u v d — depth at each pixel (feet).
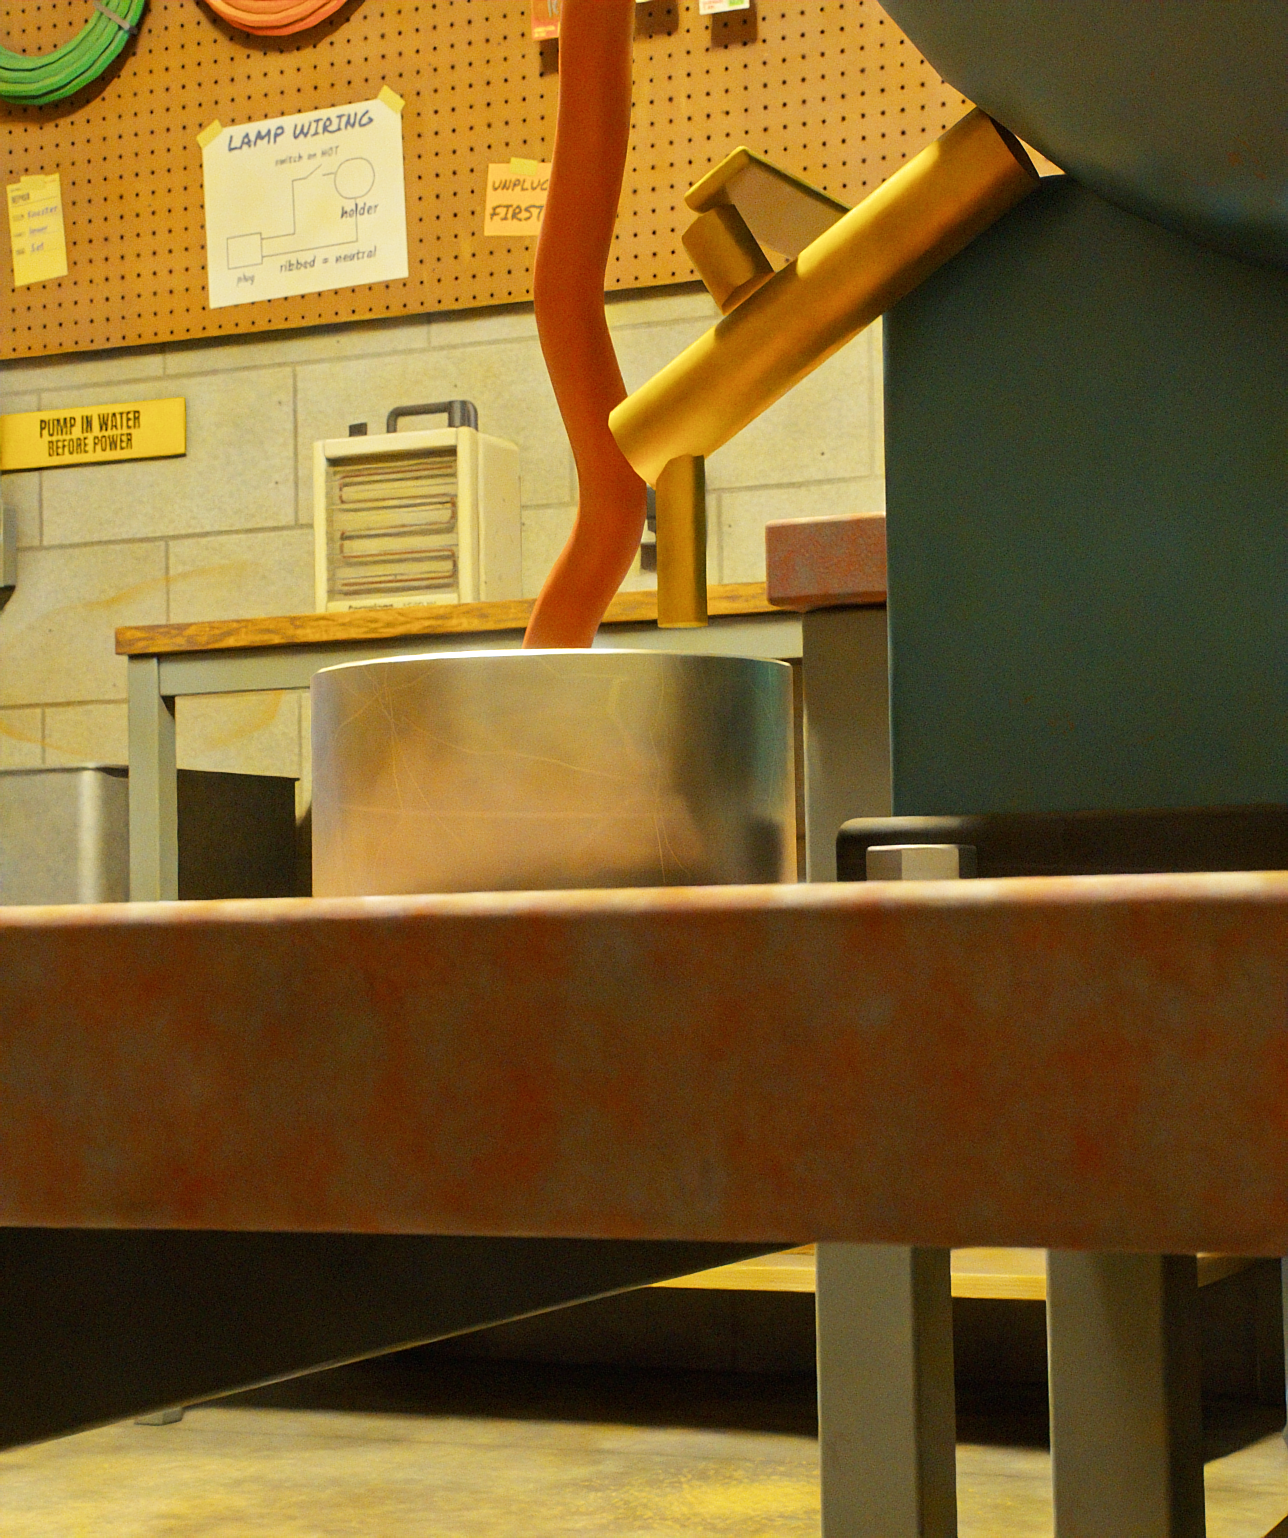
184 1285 1.698
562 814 1.451
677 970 0.928
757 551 12.644
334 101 13.455
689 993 0.926
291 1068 0.984
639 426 1.533
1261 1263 11.520
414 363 13.344
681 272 12.737
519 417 13.122
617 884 1.454
